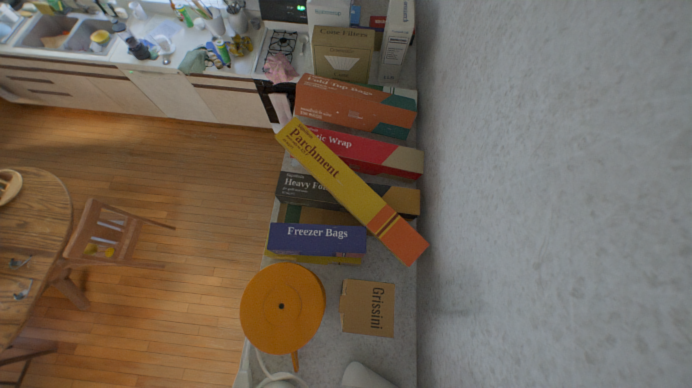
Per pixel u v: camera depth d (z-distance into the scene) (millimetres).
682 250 111
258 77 2113
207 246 2478
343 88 515
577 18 178
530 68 221
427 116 514
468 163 316
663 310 115
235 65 2131
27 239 1743
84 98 2699
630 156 135
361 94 510
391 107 495
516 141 229
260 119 2709
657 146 124
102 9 2271
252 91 2317
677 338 110
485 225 264
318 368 417
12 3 2273
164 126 2969
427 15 602
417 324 441
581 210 160
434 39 522
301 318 357
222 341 2188
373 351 427
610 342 135
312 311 361
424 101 548
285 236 376
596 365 141
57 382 2065
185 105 2626
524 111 223
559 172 179
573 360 155
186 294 2318
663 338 114
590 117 160
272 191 2697
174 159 2815
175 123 2987
